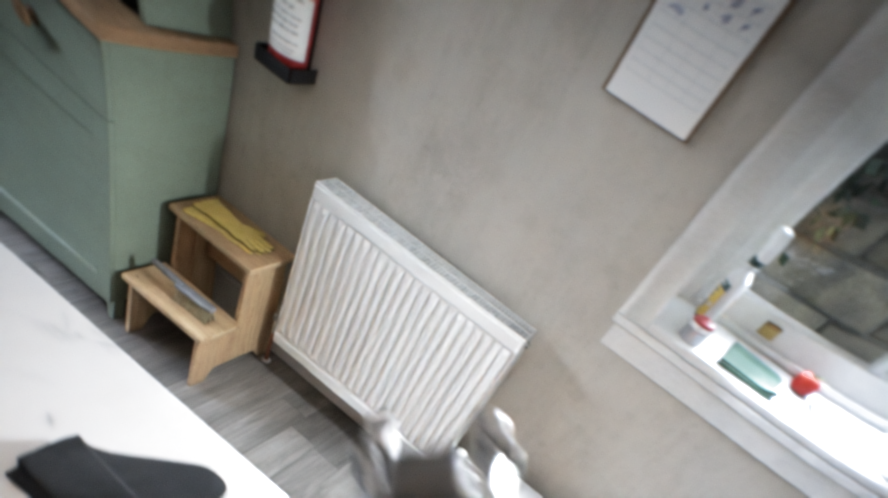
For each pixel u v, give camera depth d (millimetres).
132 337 2045
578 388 1649
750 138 1182
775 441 1412
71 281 2102
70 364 722
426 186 1603
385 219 1665
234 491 697
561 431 1749
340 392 2018
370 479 210
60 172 1791
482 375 1665
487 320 1557
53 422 663
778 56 1128
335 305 1836
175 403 747
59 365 715
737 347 1489
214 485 686
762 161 1173
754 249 1485
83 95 1556
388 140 1597
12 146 1861
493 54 1353
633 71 1219
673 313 1513
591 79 1272
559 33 1269
